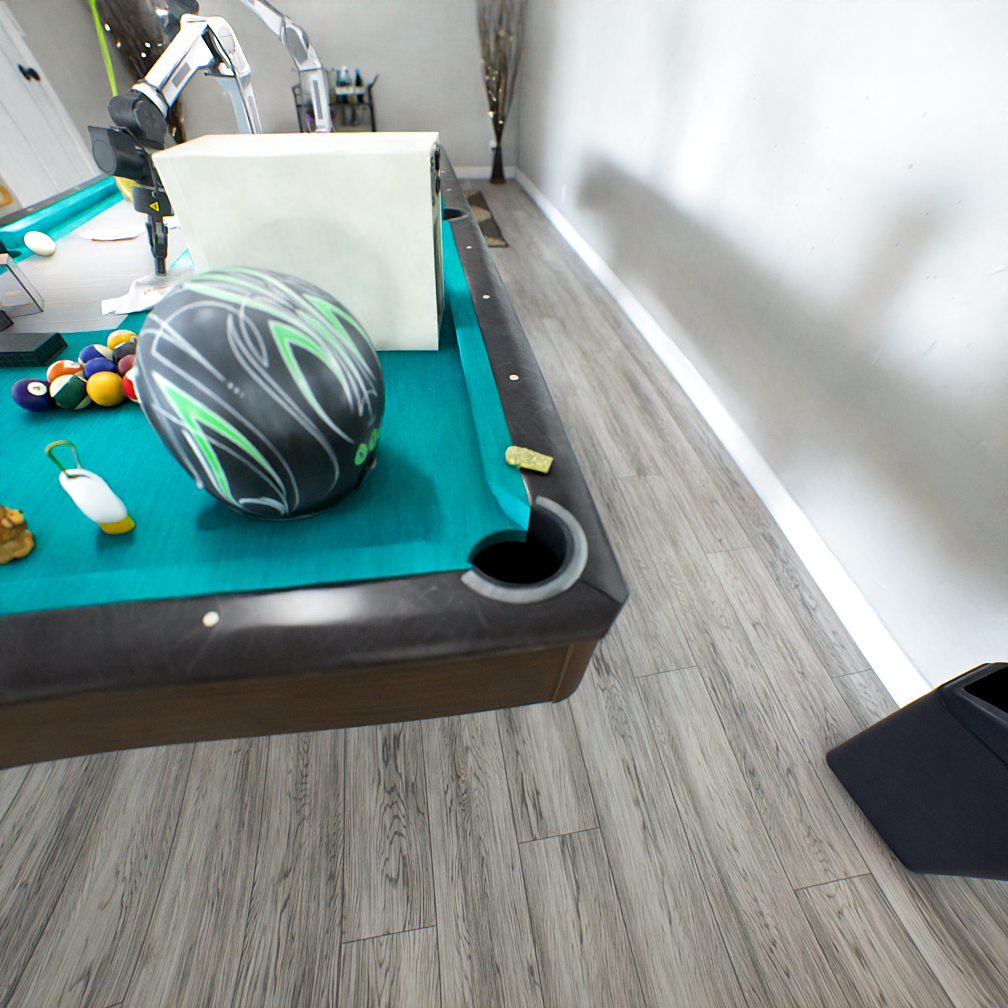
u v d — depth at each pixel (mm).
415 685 519
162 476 628
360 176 645
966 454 967
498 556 666
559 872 918
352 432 509
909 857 913
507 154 4697
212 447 454
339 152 623
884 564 1190
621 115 2370
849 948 848
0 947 830
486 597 472
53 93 2905
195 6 1317
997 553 928
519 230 3598
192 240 697
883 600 1200
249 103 1038
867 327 1169
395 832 960
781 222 1413
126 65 3708
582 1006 784
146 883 879
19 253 1232
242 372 425
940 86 962
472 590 477
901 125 1032
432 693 542
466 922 857
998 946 869
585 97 2804
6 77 2646
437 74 4108
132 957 814
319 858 919
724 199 1669
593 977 808
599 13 2477
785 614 1350
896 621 1165
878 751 917
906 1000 813
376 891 886
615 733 1119
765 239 1494
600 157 2709
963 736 755
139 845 919
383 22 3798
